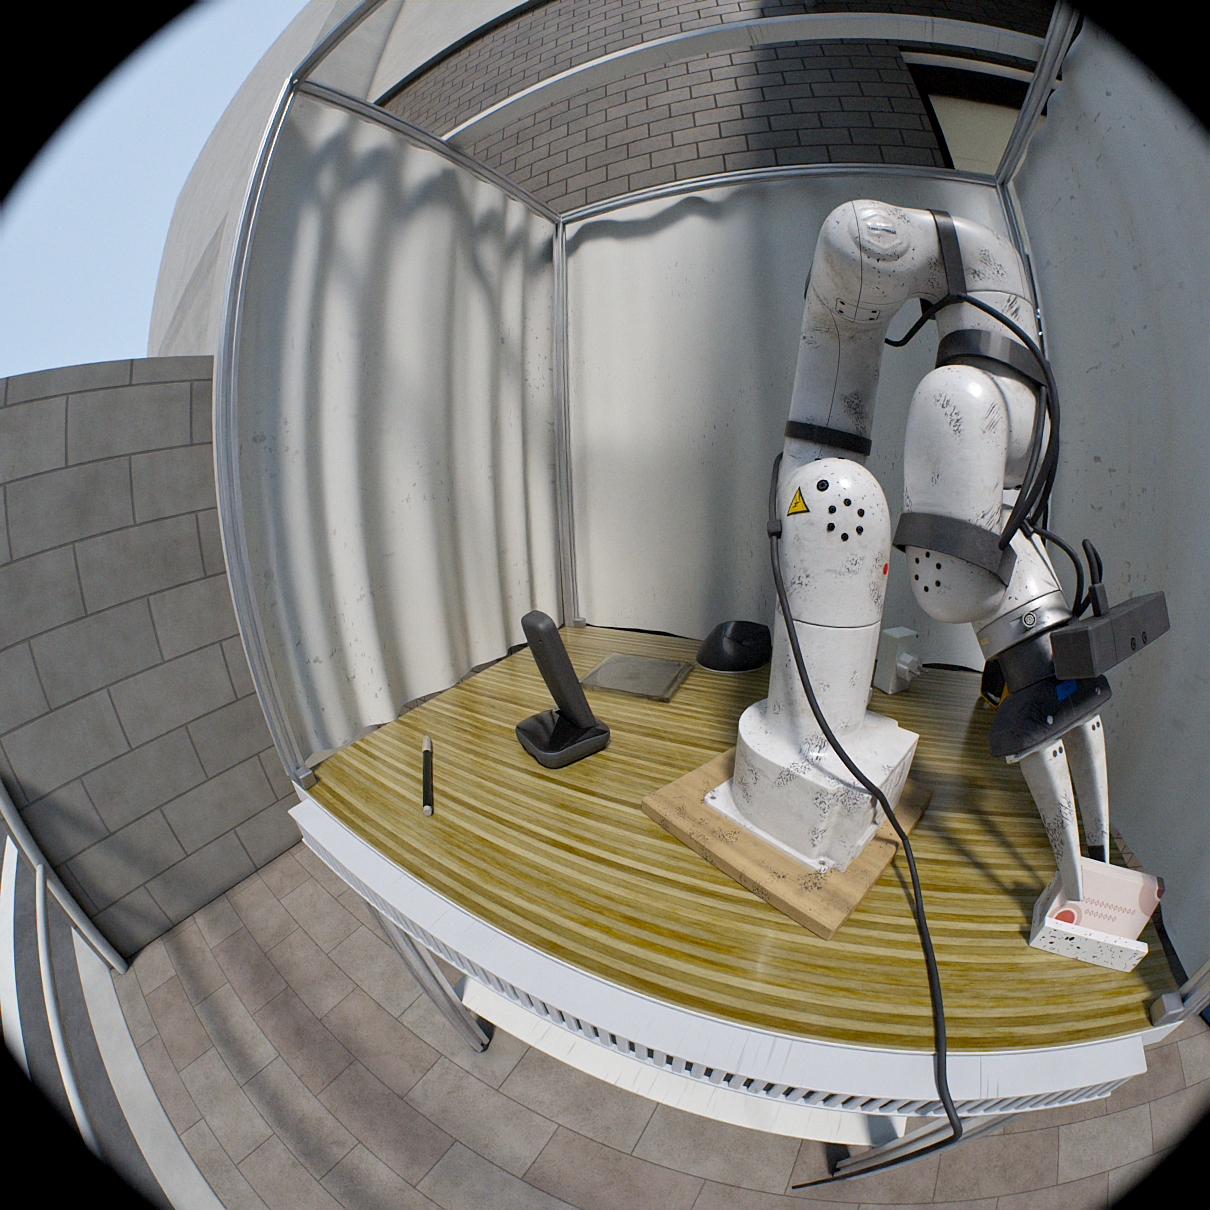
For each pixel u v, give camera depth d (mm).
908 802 332
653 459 771
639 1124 483
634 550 838
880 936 226
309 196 270
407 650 579
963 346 200
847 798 263
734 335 638
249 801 1000
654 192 559
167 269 1255
